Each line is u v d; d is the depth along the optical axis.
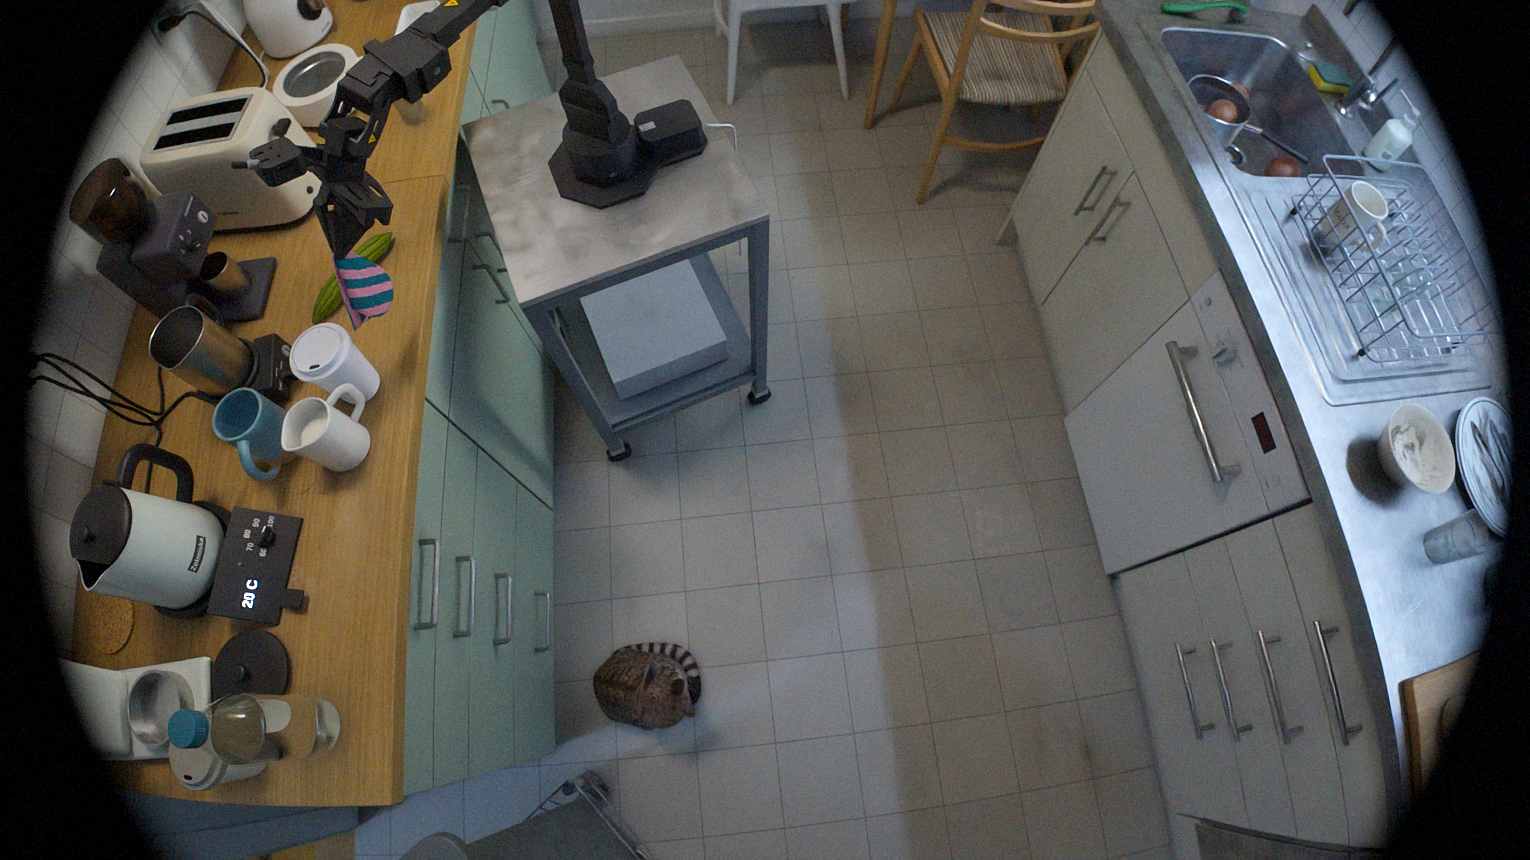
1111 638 1.690
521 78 1.718
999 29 1.606
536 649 1.433
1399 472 0.855
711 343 1.640
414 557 0.945
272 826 1.187
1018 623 1.705
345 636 0.817
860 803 1.544
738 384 1.739
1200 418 1.163
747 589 1.732
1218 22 1.300
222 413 0.829
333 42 1.248
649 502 1.817
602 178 1.148
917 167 2.273
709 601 1.720
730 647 1.677
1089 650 1.679
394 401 0.941
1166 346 1.233
